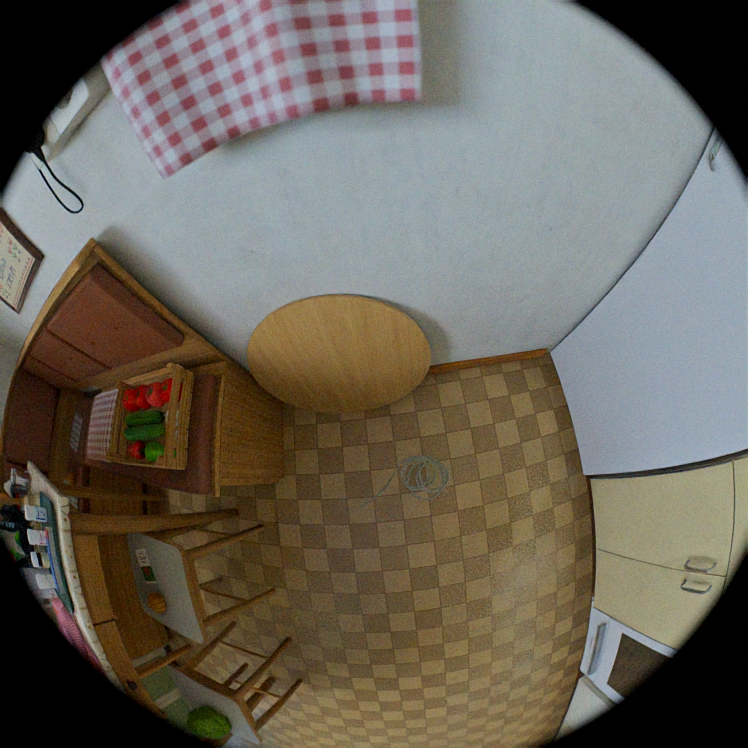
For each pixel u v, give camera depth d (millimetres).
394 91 132
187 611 273
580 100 110
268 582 656
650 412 368
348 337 579
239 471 577
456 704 290
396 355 652
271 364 634
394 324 557
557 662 301
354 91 129
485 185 280
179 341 437
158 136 100
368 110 179
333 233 353
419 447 846
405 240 383
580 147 180
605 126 128
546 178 250
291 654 489
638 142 118
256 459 680
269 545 727
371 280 469
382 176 269
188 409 495
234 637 507
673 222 193
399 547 701
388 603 605
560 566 558
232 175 222
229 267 371
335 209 312
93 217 158
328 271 431
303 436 904
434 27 74
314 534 743
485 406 877
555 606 475
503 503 719
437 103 170
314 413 939
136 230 229
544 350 878
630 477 410
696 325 205
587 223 316
